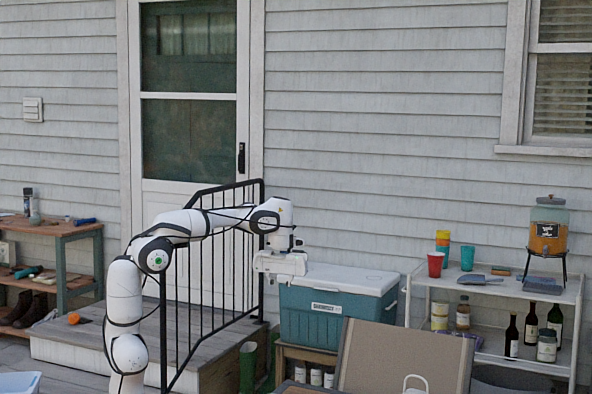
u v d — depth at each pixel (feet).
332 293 11.411
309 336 11.737
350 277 11.685
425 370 7.429
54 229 14.280
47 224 14.600
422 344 7.515
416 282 10.609
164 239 6.899
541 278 10.935
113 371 6.894
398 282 12.051
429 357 7.446
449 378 7.299
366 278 11.641
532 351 10.733
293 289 11.713
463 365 7.264
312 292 11.568
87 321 13.242
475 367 11.324
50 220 15.284
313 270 12.111
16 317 15.341
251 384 12.013
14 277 15.020
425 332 7.535
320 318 11.587
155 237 6.933
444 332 10.979
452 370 7.305
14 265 15.931
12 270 15.451
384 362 7.638
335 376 7.814
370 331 7.792
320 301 11.532
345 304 11.344
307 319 11.681
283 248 7.716
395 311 12.047
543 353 10.190
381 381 7.605
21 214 15.964
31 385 10.447
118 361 6.731
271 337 12.941
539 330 10.273
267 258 7.825
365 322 7.842
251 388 12.011
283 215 7.615
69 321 13.038
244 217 7.587
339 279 11.541
